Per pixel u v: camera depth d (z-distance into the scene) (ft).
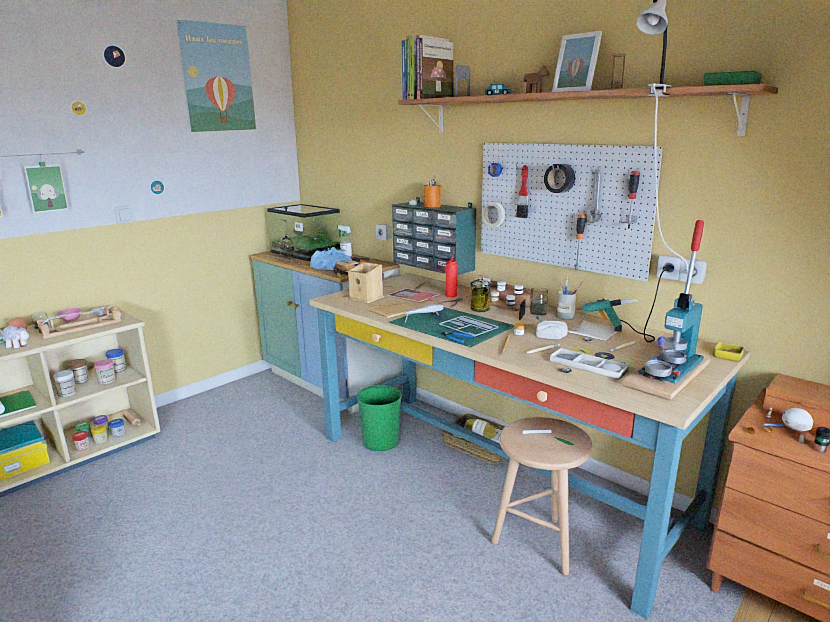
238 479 8.223
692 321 5.738
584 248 7.477
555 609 5.918
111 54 8.630
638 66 6.511
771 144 5.772
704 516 6.951
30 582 6.270
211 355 11.030
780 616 5.726
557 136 7.442
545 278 8.100
